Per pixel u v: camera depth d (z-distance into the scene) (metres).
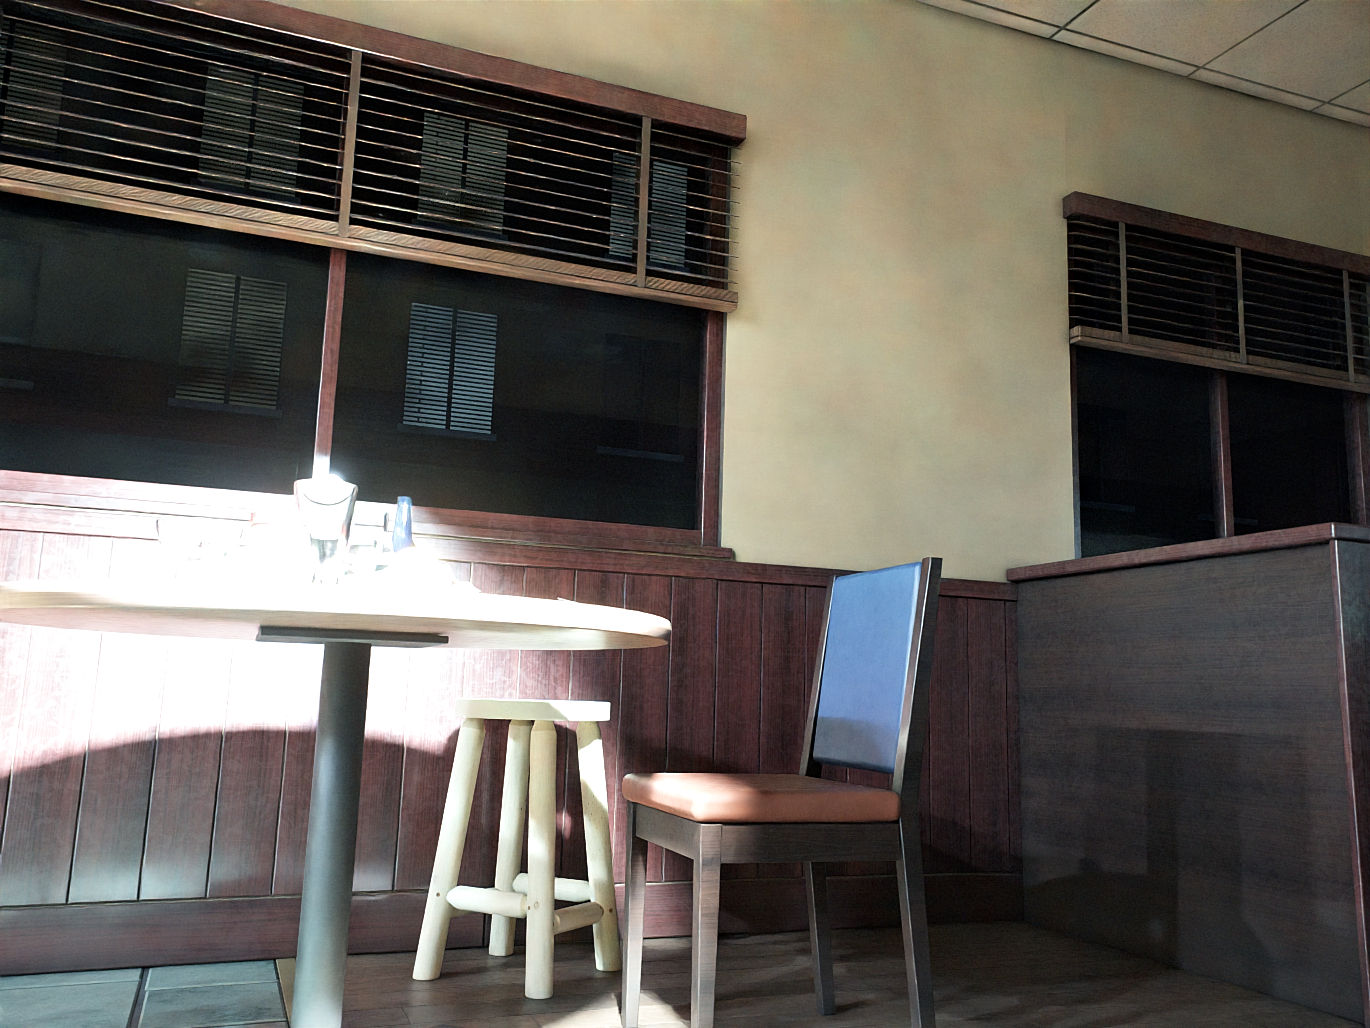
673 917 3.069
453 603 1.458
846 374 3.526
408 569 1.649
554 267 3.155
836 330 3.535
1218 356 4.034
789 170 3.554
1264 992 2.686
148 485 2.776
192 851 2.670
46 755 2.591
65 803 2.591
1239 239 4.140
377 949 2.786
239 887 2.696
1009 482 3.696
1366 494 4.323
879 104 3.718
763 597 3.305
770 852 1.962
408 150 3.052
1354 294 4.455
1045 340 3.834
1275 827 2.693
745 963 2.794
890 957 2.914
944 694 3.483
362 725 1.879
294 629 1.752
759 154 3.522
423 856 2.856
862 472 3.497
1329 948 2.544
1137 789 3.096
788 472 3.402
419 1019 2.245
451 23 3.209
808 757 2.427
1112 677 3.217
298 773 2.777
